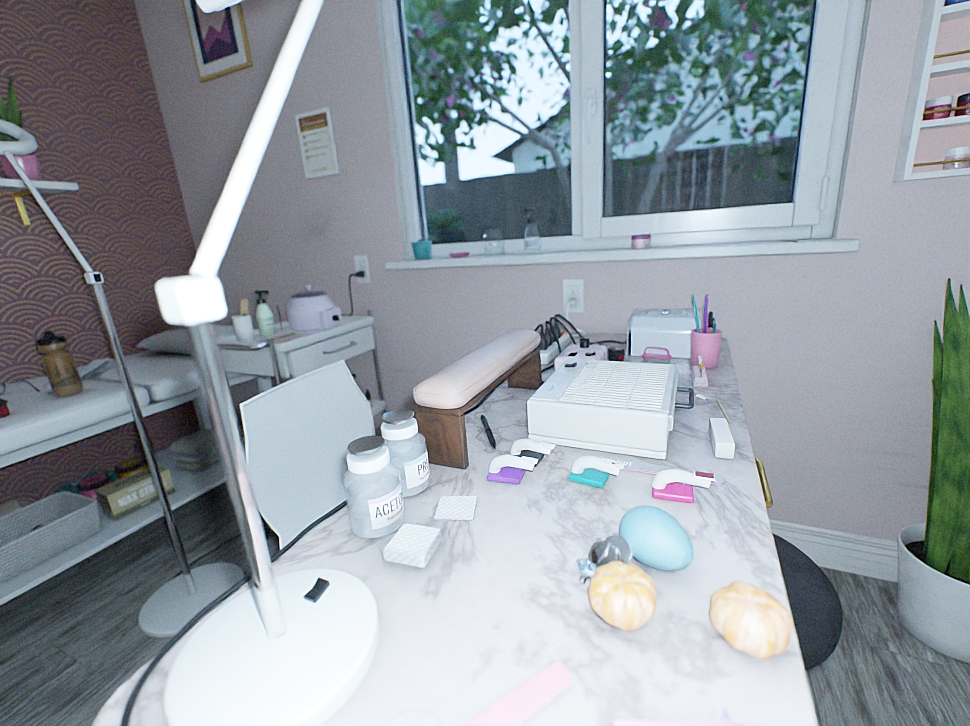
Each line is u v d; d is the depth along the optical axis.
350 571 0.481
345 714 0.335
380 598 0.442
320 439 1.120
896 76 1.042
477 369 0.711
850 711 1.004
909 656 1.116
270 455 0.969
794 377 1.306
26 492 1.744
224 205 0.316
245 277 2.180
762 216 1.237
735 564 0.452
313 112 1.729
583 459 0.616
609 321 1.489
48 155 1.745
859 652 1.136
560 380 0.814
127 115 1.976
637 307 1.438
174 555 1.691
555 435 0.724
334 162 1.753
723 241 1.313
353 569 0.484
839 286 1.200
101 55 1.879
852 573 1.383
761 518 0.518
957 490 1.034
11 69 1.639
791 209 1.206
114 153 1.941
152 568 1.629
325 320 1.665
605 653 0.368
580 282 1.488
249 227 2.072
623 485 0.604
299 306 1.653
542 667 0.360
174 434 2.236
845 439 1.296
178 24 1.907
